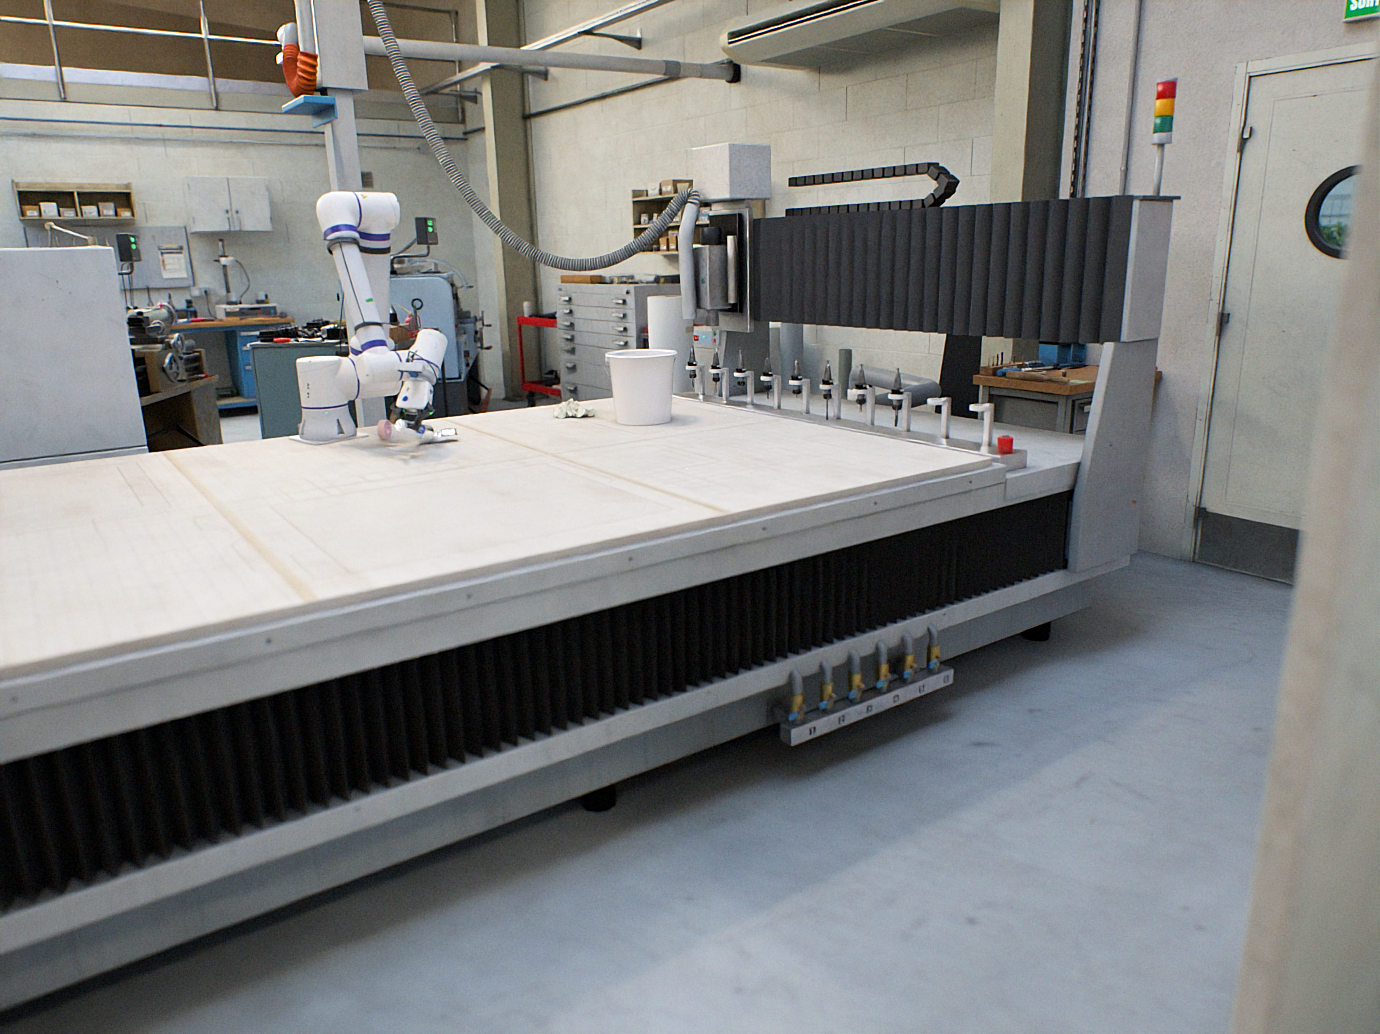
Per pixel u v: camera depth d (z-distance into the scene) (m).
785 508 2.560
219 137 9.358
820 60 6.012
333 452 3.348
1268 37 3.876
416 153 10.442
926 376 5.935
